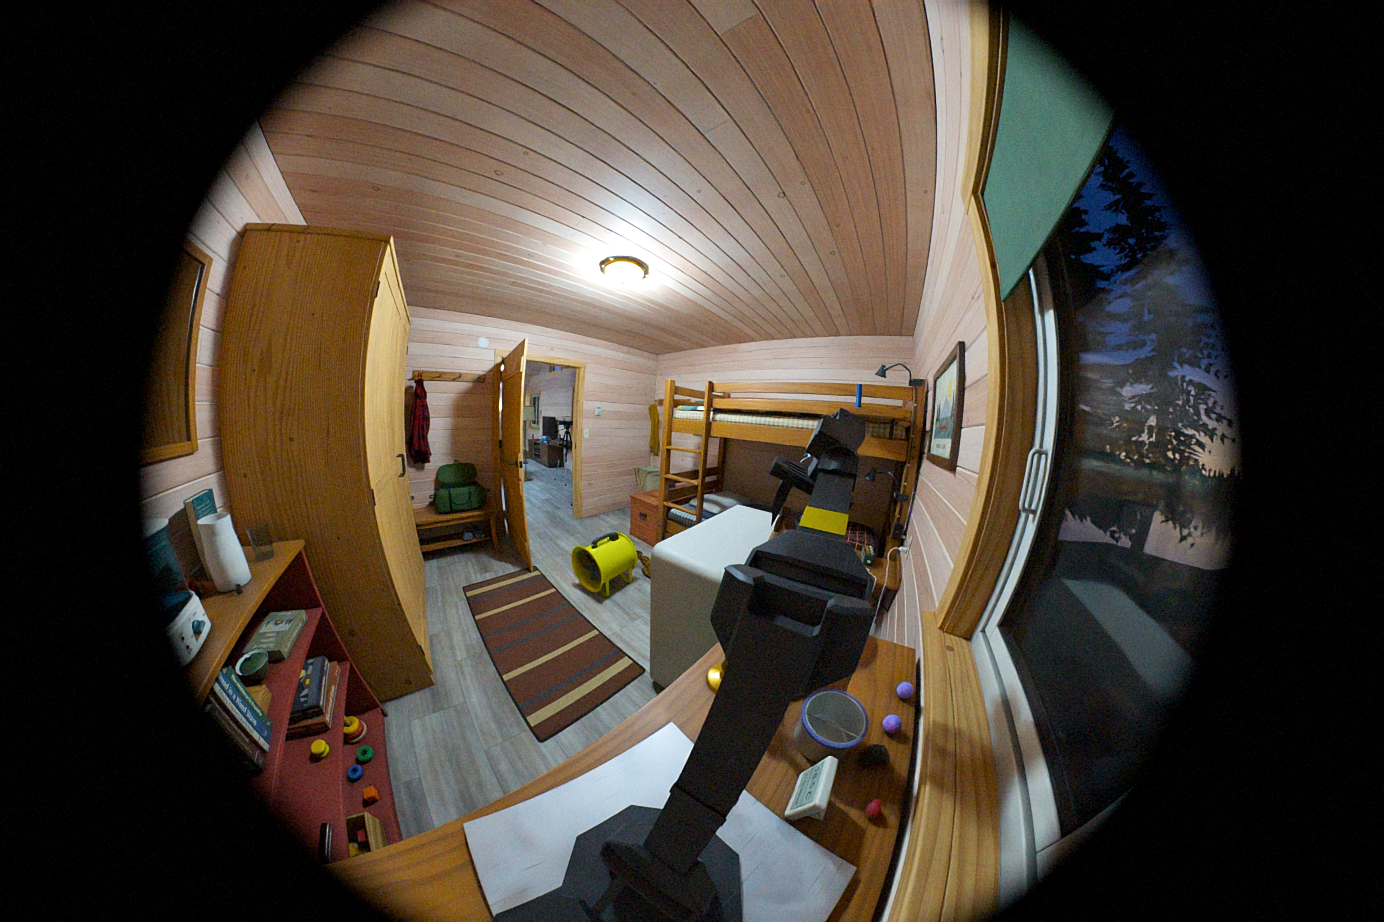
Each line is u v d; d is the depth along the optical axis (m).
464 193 0.635
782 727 0.337
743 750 0.100
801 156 0.571
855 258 1.103
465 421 2.157
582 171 0.681
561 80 0.294
